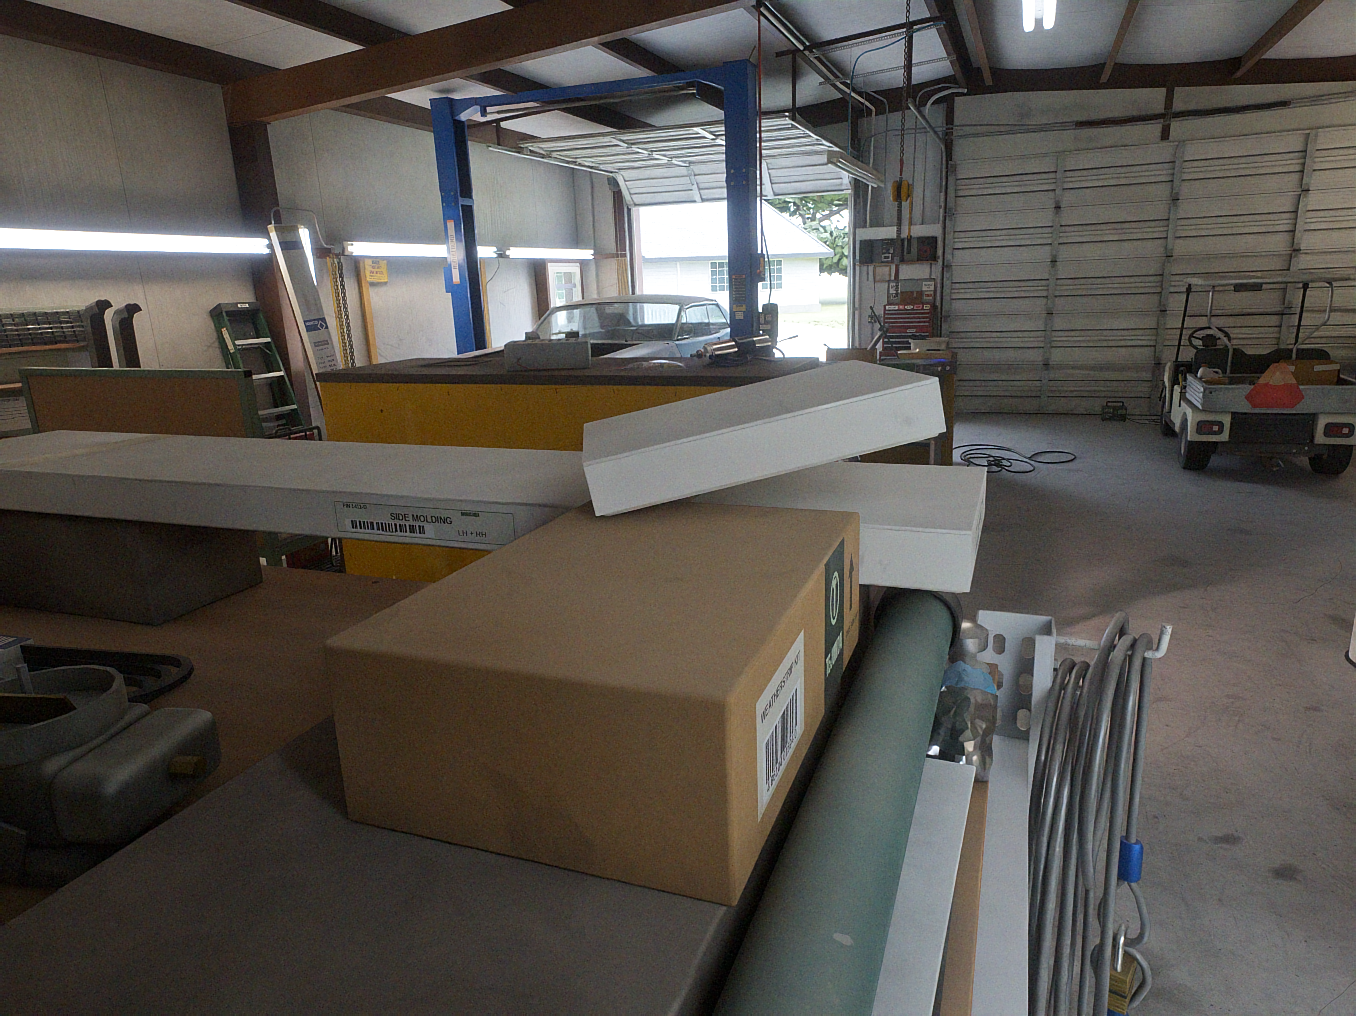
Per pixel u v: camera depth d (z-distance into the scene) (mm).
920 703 561
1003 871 655
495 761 408
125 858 434
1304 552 5599
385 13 6487
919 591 725
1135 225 10233
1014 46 9309
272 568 1163
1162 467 7993
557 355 1991
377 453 991
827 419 623
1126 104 10009
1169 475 7690
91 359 6174
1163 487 7297
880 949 377
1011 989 550
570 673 384
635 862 393
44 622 1001
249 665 864
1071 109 10206
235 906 397
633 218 12366
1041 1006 711
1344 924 2517
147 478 902
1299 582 5096
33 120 5906
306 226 7612
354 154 8610
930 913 443
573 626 436
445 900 394
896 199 5601
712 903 385
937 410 631
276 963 362
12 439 1179
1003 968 566
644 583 493
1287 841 2870
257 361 7667
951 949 473
